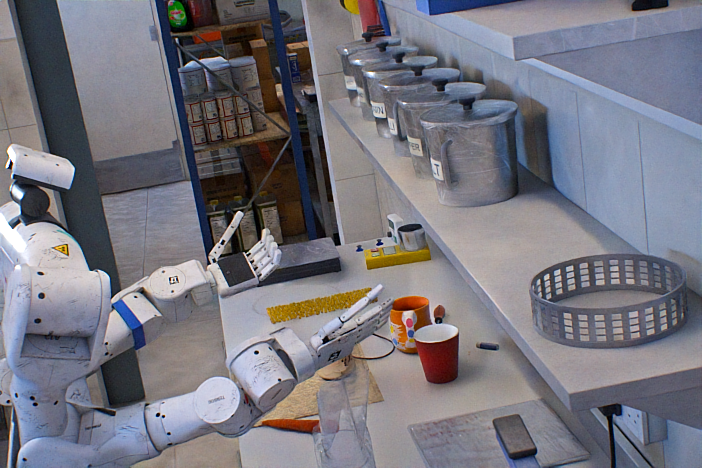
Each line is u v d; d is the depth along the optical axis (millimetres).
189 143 5495
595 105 1730
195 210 7272
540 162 2080
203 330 5242
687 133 1418
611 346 1359
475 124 1928
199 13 5536
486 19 1291
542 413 2107
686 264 1499
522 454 1670
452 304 2708
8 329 1719
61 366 1743
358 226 4344
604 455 1947
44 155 1916
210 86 5825
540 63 1966
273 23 5395
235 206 5732
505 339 2469
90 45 7706
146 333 2290
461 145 1949
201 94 5757
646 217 1609
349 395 2310
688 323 1395
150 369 4895
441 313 2607
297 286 2989
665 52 1244
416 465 2009
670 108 1262
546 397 2182
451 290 2796
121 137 7907
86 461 1826
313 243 3172
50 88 4201
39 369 1733
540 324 1419
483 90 2160
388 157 2417
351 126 2767
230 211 5795
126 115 7870
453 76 2343
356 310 1865
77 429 1876
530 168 2154
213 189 6159
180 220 7098
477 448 2018
